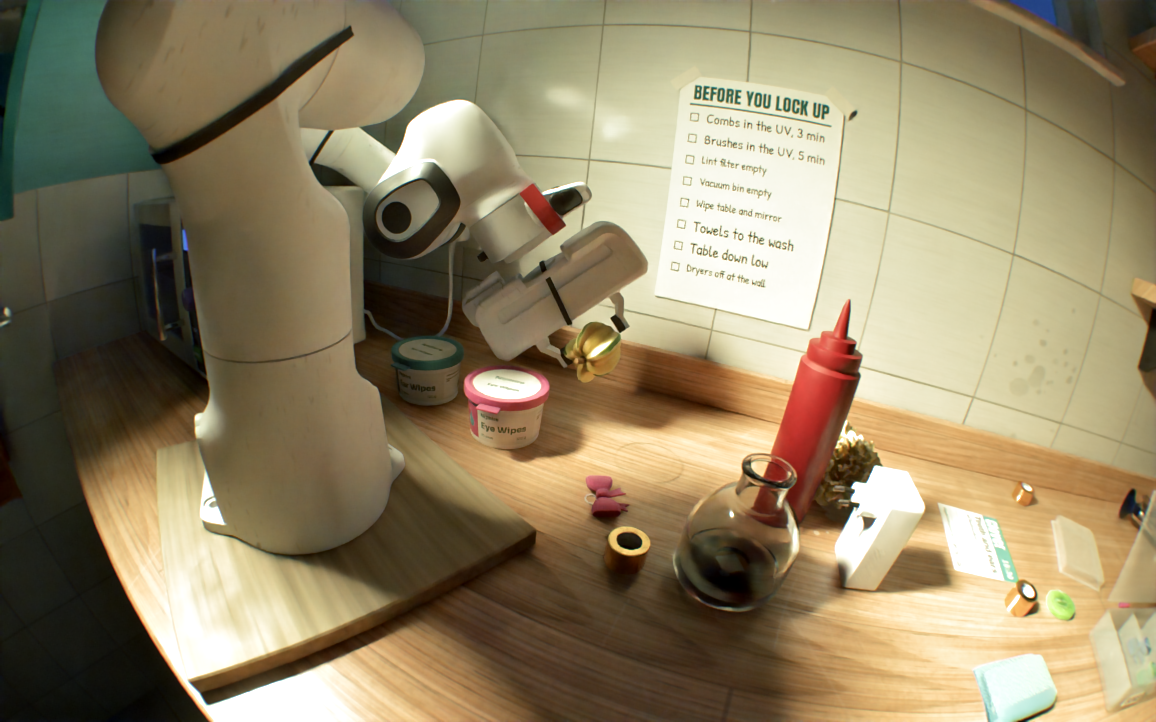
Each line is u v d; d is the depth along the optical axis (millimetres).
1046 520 294
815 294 496
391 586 246
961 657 178
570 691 205
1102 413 297
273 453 236
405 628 232
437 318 741
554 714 189
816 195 463
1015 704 105
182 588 189
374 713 170
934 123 366
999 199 347
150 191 560
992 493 370
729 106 477
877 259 450
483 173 414
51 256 392
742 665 219
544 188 616
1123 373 264
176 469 291
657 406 568
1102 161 228
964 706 136
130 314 578
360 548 271
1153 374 218
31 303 366
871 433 486
